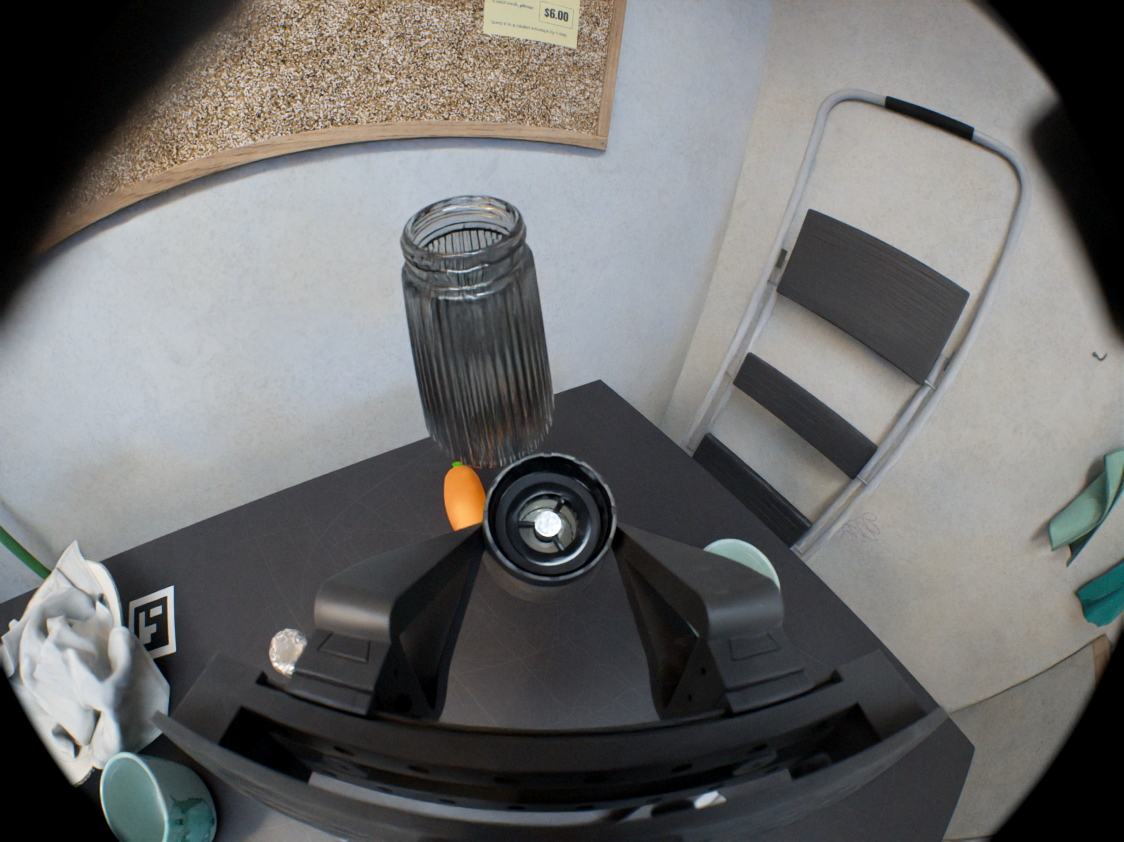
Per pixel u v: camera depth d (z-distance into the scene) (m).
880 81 0.293
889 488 0.581
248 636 0.214
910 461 0.527
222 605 0.226
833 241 0.508
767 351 0.783
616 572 0.326
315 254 0.349
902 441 0.479
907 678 0.210
